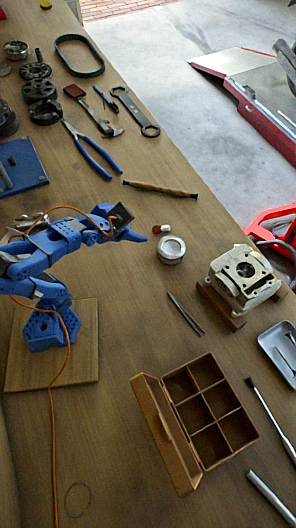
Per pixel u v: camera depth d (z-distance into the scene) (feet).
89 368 1.975
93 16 11.026
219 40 10.253
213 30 10.580
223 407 1.898
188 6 11.414
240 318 2.095
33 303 2.250
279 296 2.182
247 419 1.796
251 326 2.171
